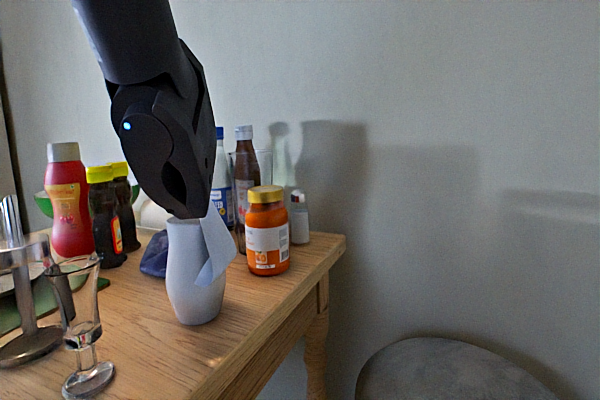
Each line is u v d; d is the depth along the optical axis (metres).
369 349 0.702
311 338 0.642
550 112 0.490
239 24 0.751
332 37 0.644
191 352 0.331
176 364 0.315
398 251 0.639
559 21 0.470
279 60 0.712
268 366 0.466
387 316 0.670
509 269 0.547
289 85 0.708
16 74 1.347
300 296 0.472
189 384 0.289
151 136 0.257
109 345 0.352
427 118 0.578
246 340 0.352
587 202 0.483
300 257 0.556
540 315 0.534
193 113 0.288
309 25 0.665
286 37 0.695
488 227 0.554
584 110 0.470
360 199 0.663
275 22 0.703
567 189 0.493
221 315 0.395
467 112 0.545
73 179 0.595
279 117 0.733
